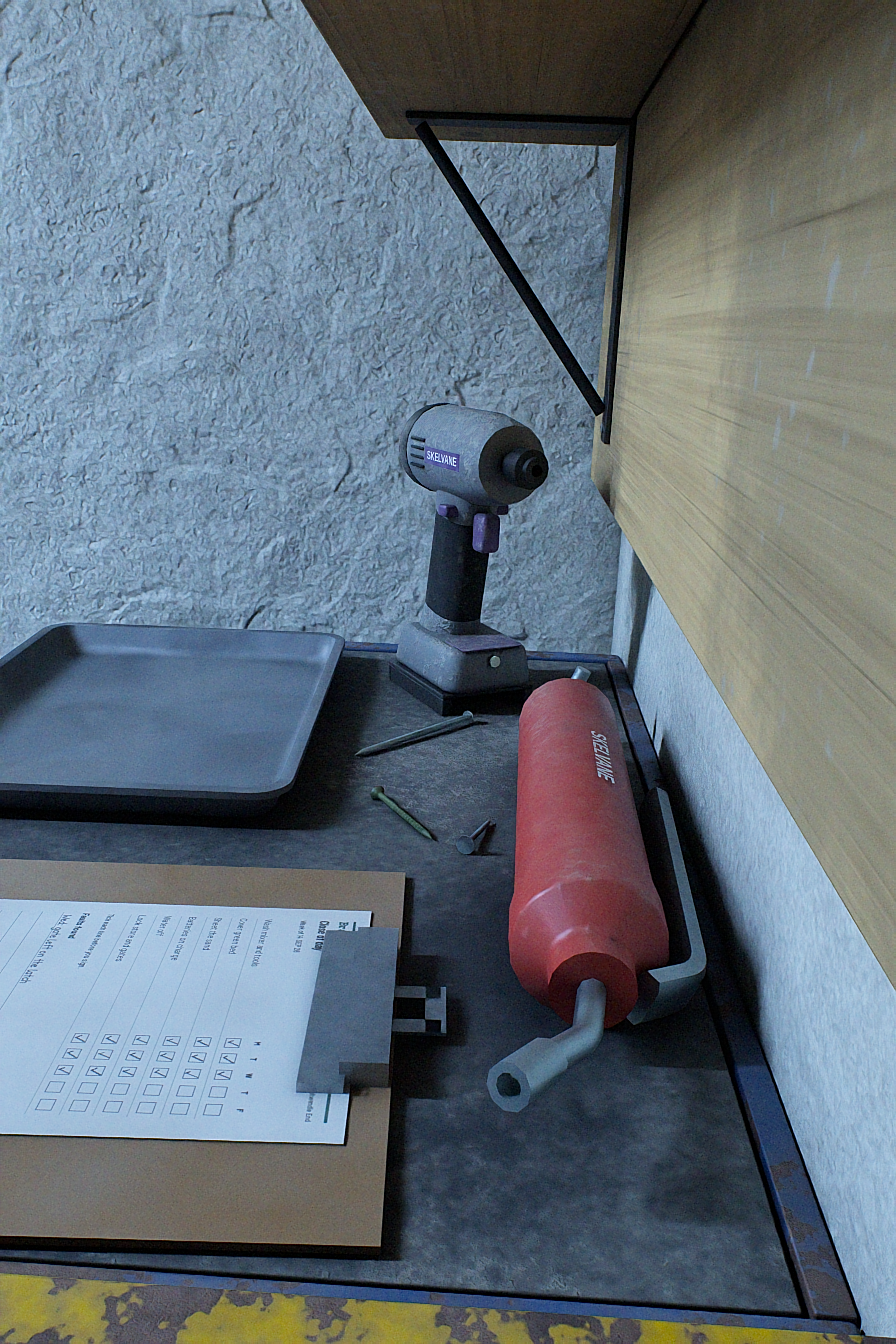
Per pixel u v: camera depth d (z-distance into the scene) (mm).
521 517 948
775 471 301
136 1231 314
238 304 906
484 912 502
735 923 466
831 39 269
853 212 245
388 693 794
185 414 935
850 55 253
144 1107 362
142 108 865
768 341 317
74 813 584
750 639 320
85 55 855
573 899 406
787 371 294
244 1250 312
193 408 933
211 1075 379
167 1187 330
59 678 793
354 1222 320
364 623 983
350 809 603
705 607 388
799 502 276
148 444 944
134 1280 301
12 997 418
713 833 518
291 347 914
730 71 393
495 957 466
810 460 268
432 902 509
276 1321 221
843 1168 320
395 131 766
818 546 258
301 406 928
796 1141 366
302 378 921
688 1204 338
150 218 889
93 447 948
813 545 262
